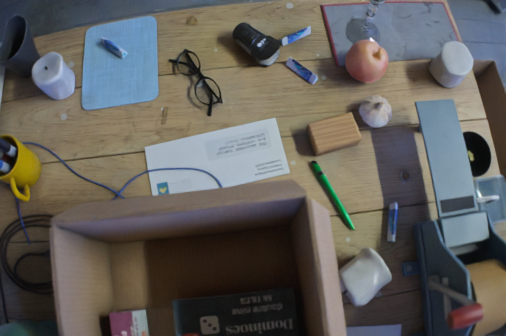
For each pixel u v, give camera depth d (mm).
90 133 765
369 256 634
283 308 627
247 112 772
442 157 663
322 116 769
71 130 767
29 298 679
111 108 778
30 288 681
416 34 816
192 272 691
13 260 698
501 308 509
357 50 723
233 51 807
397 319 668
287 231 709
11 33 739
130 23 826
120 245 704
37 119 775
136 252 700
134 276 689
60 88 757
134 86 785
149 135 762
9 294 680
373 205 723
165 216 508
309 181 736
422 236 676
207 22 827
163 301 678
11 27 729
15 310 671
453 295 526
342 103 775
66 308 481
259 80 789
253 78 791
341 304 559
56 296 468
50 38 827
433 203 722
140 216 493
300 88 784
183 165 744
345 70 794
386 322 667
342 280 629
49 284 687
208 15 831
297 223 602
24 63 738
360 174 738
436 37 814
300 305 675
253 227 691
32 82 798
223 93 783
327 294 478
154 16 834
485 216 619
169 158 747
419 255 681
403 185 732
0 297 677
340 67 796
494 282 525
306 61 800
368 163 744
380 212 719
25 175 690
